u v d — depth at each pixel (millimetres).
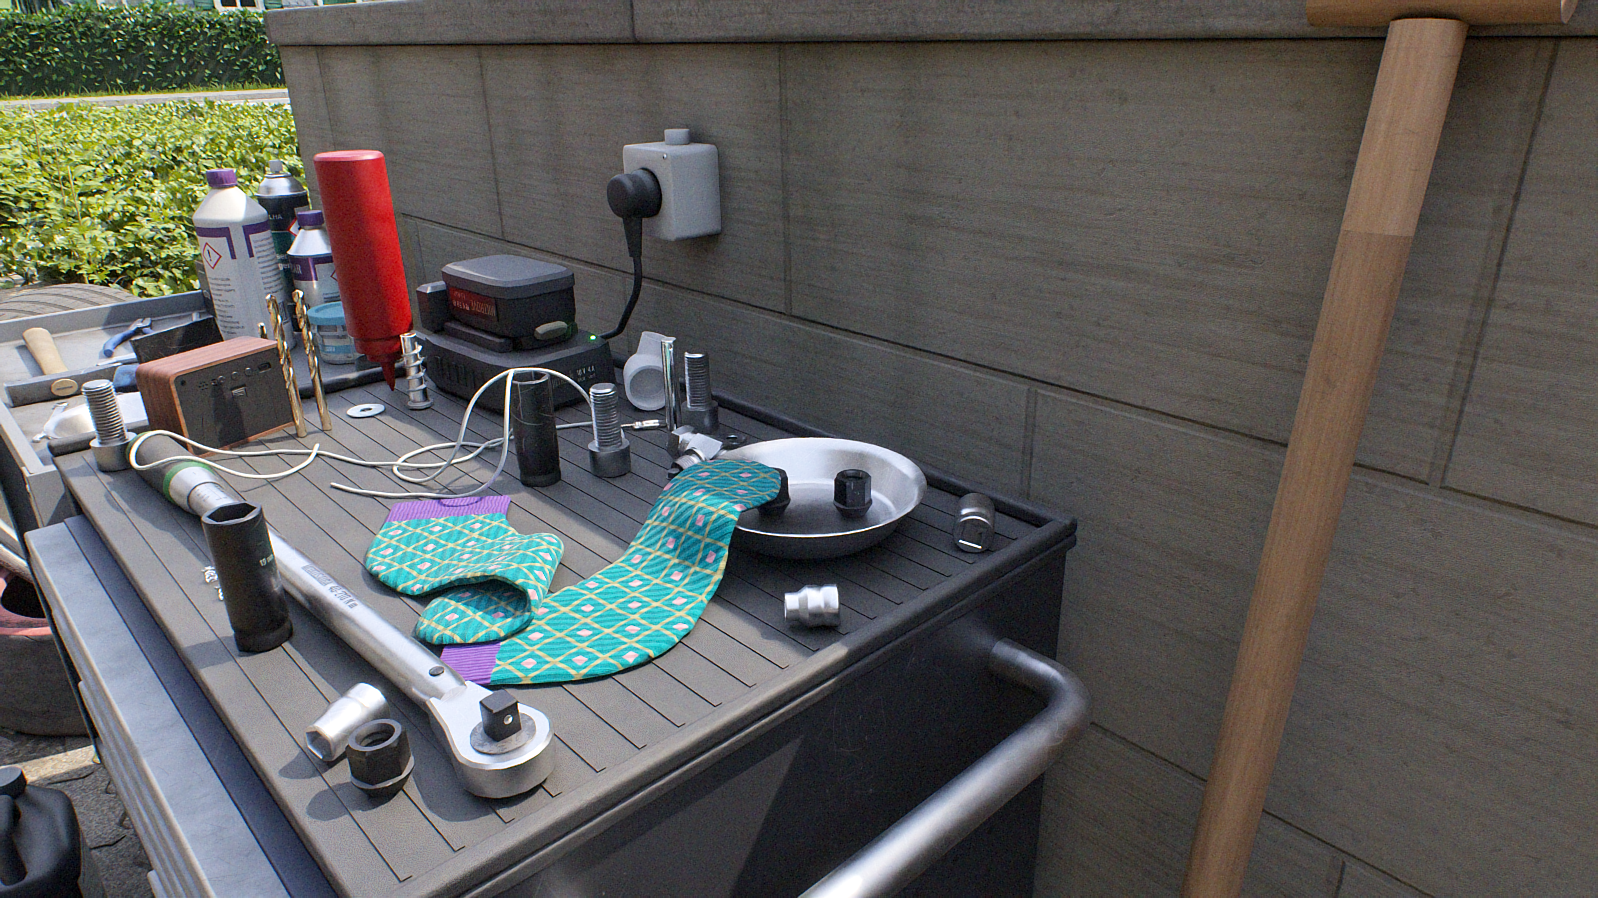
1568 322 462
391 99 1309
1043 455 702
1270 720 534
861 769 548
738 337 916
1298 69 514
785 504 642
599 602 559
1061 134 622
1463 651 536
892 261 753
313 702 488
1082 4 576
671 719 471
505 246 1194
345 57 1377
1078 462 682
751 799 487
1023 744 525
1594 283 451
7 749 1861
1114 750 731
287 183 1362
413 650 480
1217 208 564
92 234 5041
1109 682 716
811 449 697
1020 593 617
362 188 827
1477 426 501
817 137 774
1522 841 541
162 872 714
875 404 810
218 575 512
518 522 666
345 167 816
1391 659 565
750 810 489
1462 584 527
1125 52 578
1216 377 593
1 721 1887
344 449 790
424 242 1360
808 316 839
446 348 882
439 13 1127
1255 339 570
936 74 677
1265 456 585
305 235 1324
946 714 595
